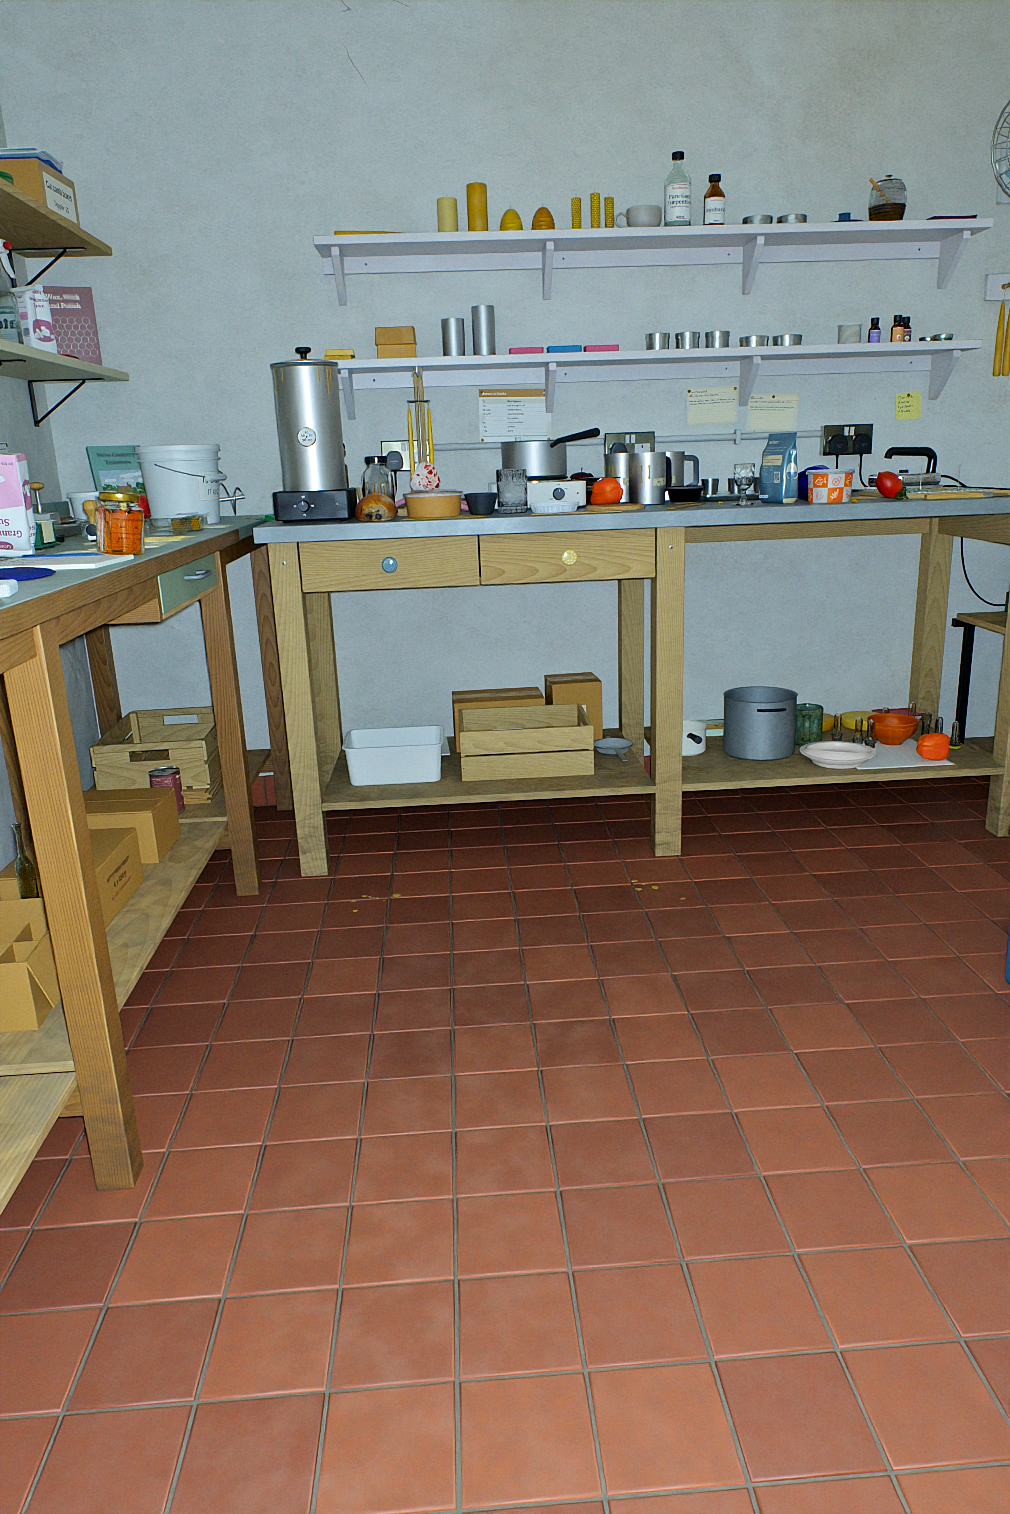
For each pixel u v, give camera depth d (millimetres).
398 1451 1137
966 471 3147
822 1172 1548
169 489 2586
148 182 2785
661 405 3035
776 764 2856
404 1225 1472
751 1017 1975
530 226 2876
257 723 3231
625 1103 1729
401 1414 1181
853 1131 1638
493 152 2818
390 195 2831
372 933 2385
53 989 1644
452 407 2999
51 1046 1585
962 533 2958
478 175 2832
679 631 2598
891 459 3122
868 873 2616
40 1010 1647
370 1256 1417
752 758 2890
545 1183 1546
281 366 2462
